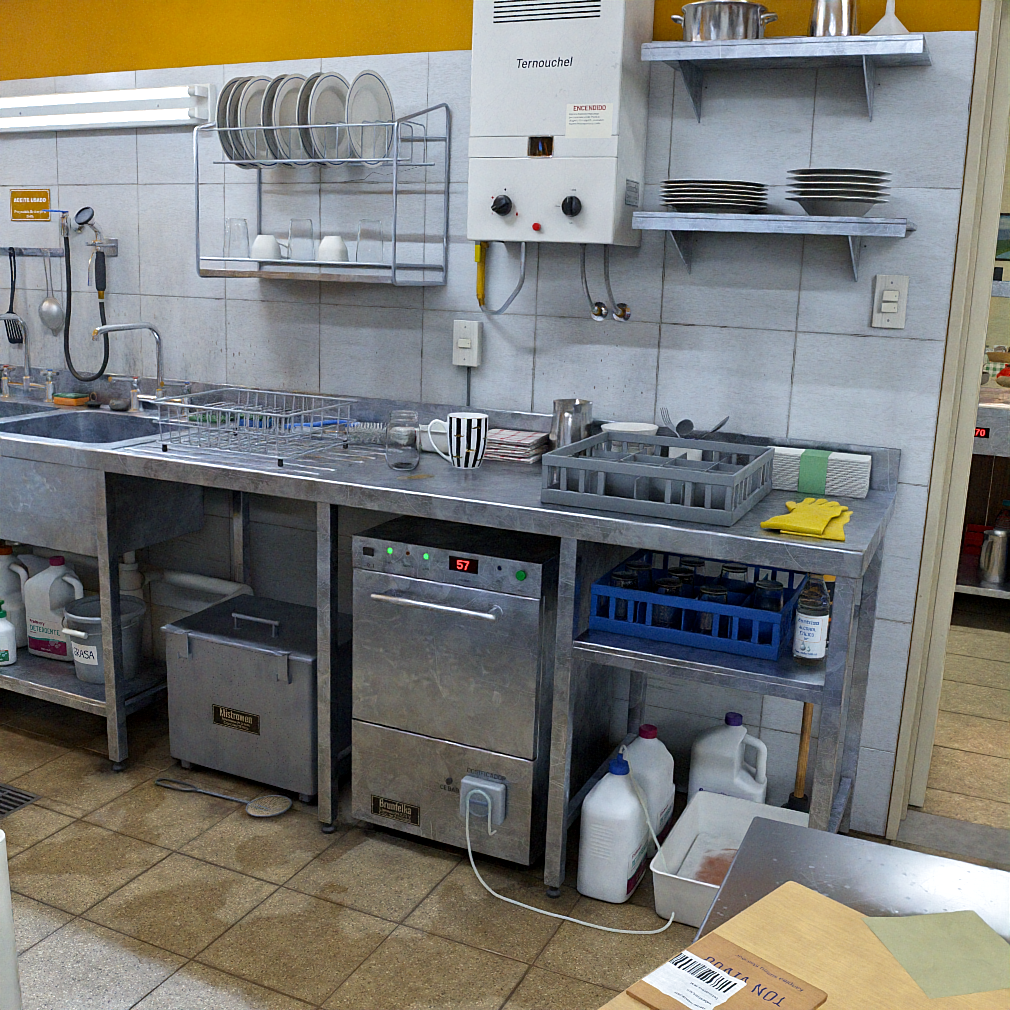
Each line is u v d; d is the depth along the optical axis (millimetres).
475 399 2909
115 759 2856
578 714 2590
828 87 2403
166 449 2691
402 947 2176
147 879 2375
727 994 739
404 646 2432
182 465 2540
